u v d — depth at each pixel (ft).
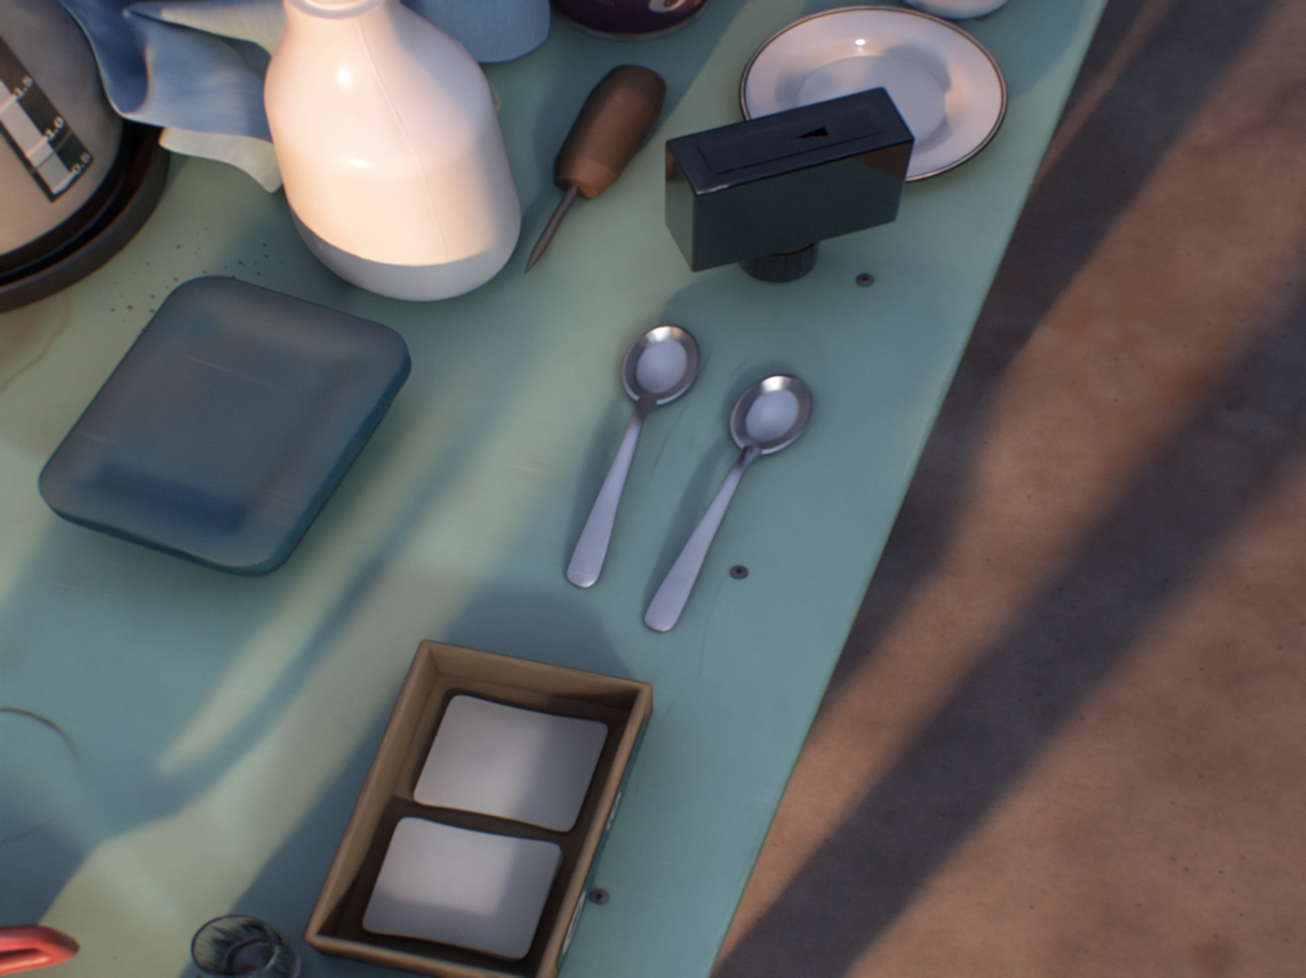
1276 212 6.257
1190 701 5.750
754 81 3.369
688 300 3.286
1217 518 5.930
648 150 3.377
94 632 3.106
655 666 3.085
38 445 3.207
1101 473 5.977
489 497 3.176
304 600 3.121
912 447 3.201
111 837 3.002
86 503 2.982
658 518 3.163
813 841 5.622
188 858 2.991
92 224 3.285
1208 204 6.267
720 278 3.299
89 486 2.991
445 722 3.032
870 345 3.259
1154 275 6.189
